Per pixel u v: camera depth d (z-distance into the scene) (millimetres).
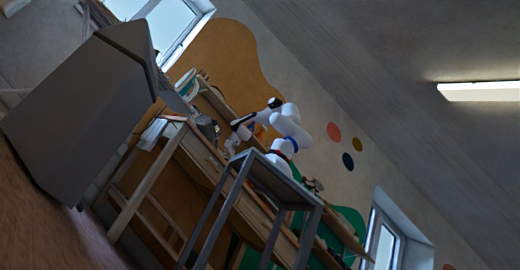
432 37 2334
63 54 2285
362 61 2865
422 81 2606
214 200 1577
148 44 1240
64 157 937
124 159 2151
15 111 1122
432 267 2758
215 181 1806
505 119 2317
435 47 2363
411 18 2360
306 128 2849
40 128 1033
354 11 2662
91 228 1291
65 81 1179
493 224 2851
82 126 996
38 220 662
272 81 2922
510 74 2117
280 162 1456
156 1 3095
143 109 1285
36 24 2300
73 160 979
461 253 2941
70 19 2416
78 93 1113
